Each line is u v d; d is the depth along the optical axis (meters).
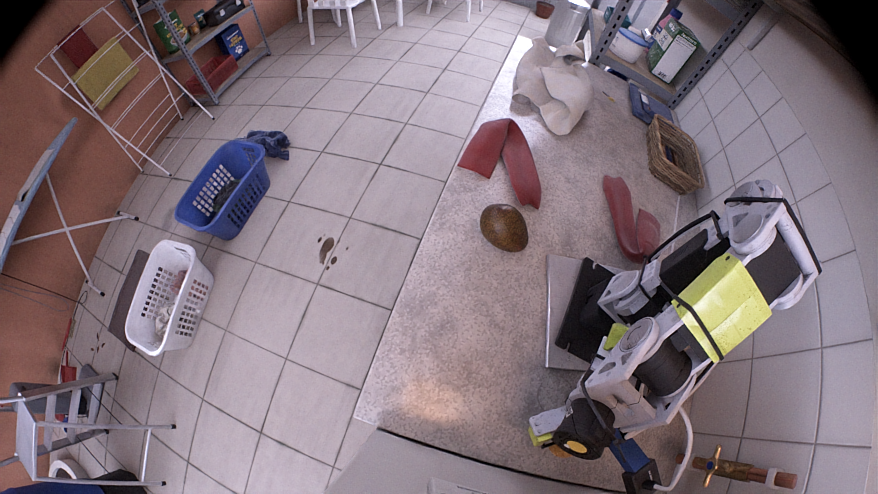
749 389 0.323
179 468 1.173
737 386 0.354
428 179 1.539
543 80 0.564
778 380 0.262
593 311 0.420
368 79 1.713
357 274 1.418
